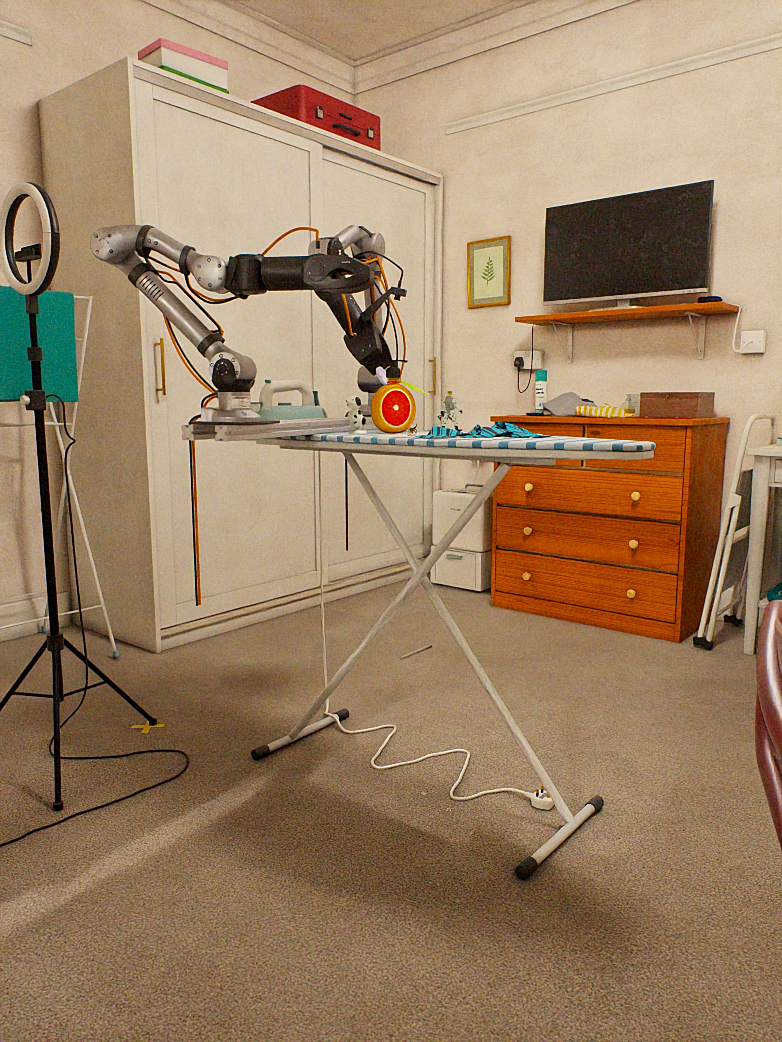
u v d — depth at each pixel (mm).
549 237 3420
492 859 1590
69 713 2324
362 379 2163
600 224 3266
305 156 3212
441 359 4065
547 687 2529
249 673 2659
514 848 1629
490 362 3878
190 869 1557
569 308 3576
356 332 1888
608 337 3474
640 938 1358
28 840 1659
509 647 2932
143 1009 1201
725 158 3079
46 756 2046
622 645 2955
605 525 3113
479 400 3946
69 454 2810
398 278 3791
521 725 2237
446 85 3849
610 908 1438
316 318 3340
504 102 3660
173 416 2839
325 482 3482
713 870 1553
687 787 1882
